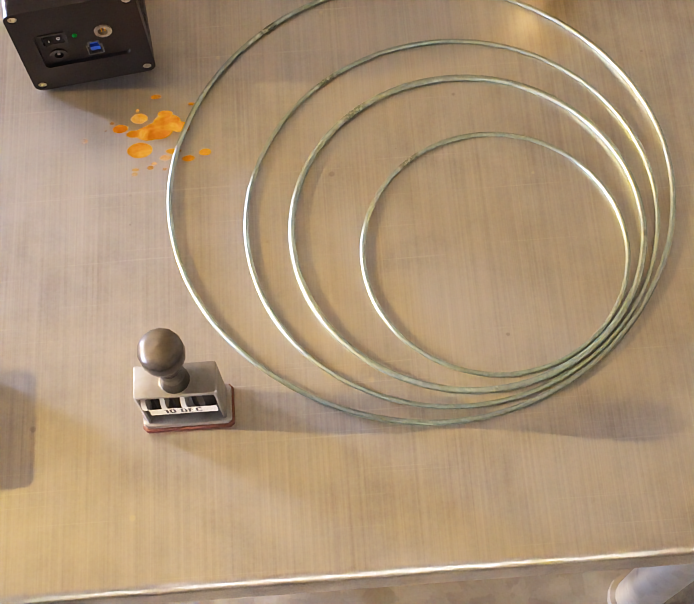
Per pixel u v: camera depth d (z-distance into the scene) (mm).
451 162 716
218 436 652
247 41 750
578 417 652
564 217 700
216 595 637
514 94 734
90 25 699
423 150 716
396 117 729
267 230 701
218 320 679
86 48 718
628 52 744
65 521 636
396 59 746
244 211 704
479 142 721
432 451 646
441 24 756
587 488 636
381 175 714
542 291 682
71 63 725
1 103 740
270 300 684
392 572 623
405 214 703
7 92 743
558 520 630
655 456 642
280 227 702
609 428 649
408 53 748
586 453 644
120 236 702
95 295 687
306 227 701
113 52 727
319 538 629
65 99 740
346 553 626
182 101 738
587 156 716
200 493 640
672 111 726
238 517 635
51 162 723
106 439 653
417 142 722
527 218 700
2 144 729
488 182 710
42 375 669
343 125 728
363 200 707
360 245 694
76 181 717
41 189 716
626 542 624
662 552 624
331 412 656
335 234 699
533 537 627
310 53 749
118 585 622
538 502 634
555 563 624
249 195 707
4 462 649
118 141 727
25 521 636
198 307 683
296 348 672
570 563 626
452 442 648
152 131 729
